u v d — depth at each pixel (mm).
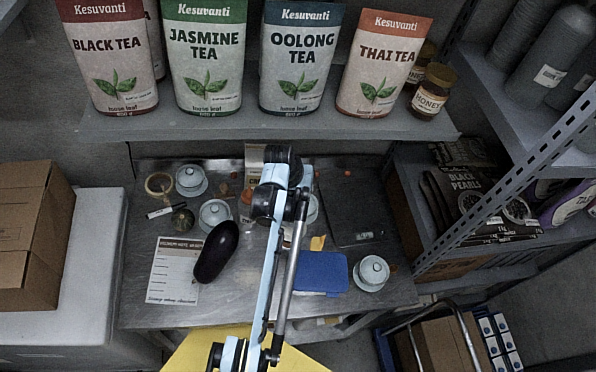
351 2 755
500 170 1220
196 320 891
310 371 905
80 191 1054
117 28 532
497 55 777
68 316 834
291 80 658
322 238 1082
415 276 1109
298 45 605
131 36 550
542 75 648
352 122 764
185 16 543
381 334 1572
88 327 829
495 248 1014
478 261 1250
